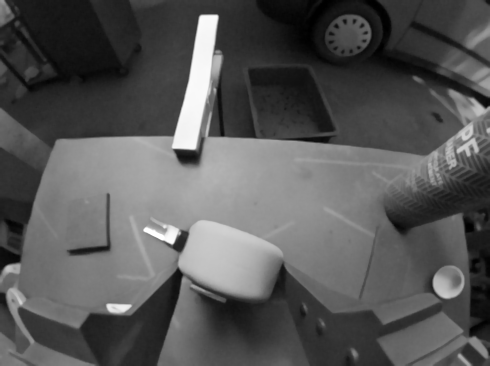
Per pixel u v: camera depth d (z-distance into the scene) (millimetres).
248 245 90
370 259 145
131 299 67
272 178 175
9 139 155
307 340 75
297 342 125
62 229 157
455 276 114
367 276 138
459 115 1266
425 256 143
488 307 393
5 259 641
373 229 156
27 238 151
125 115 1228
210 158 183
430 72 1483
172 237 154
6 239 672
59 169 182
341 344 53
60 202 168
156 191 172
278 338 127
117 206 167
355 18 1008
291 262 149
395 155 184
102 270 145
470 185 76
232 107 1223
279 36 1555
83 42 1018
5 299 560
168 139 192
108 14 952
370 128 1167
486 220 757
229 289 83
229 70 1364
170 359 119
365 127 1169
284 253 151
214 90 236
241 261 87
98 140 195
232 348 124
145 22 1769
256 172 177
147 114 1222
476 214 828
